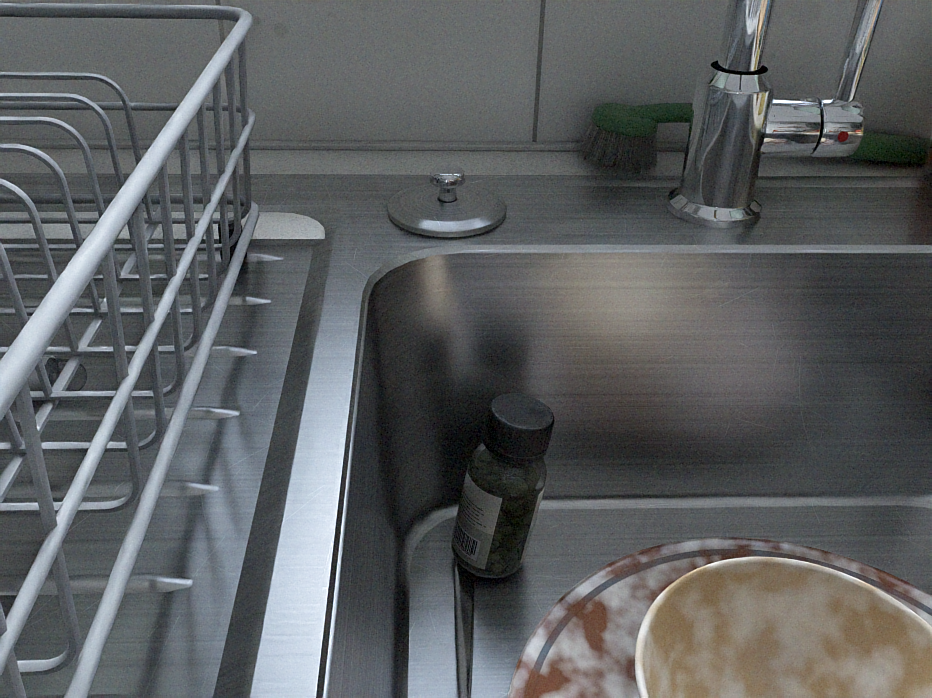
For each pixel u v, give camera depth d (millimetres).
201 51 569
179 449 347
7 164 569
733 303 503
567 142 610
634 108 570
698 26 573
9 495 322
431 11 562
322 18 561
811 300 504
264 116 594
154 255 474
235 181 416
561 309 501
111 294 242
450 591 505
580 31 572
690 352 518
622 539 541
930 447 557
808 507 568
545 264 487
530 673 437
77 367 356
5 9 429
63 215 508
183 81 579
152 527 312
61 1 550
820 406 539
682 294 499
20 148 336
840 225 512
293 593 280
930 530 553
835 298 504
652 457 553
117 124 593
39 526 311
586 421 538
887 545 542
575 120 603
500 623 487
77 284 210
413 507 541
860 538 546
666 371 523
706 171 498
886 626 413
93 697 252
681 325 509
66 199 349
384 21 564
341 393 368
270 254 483
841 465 562
